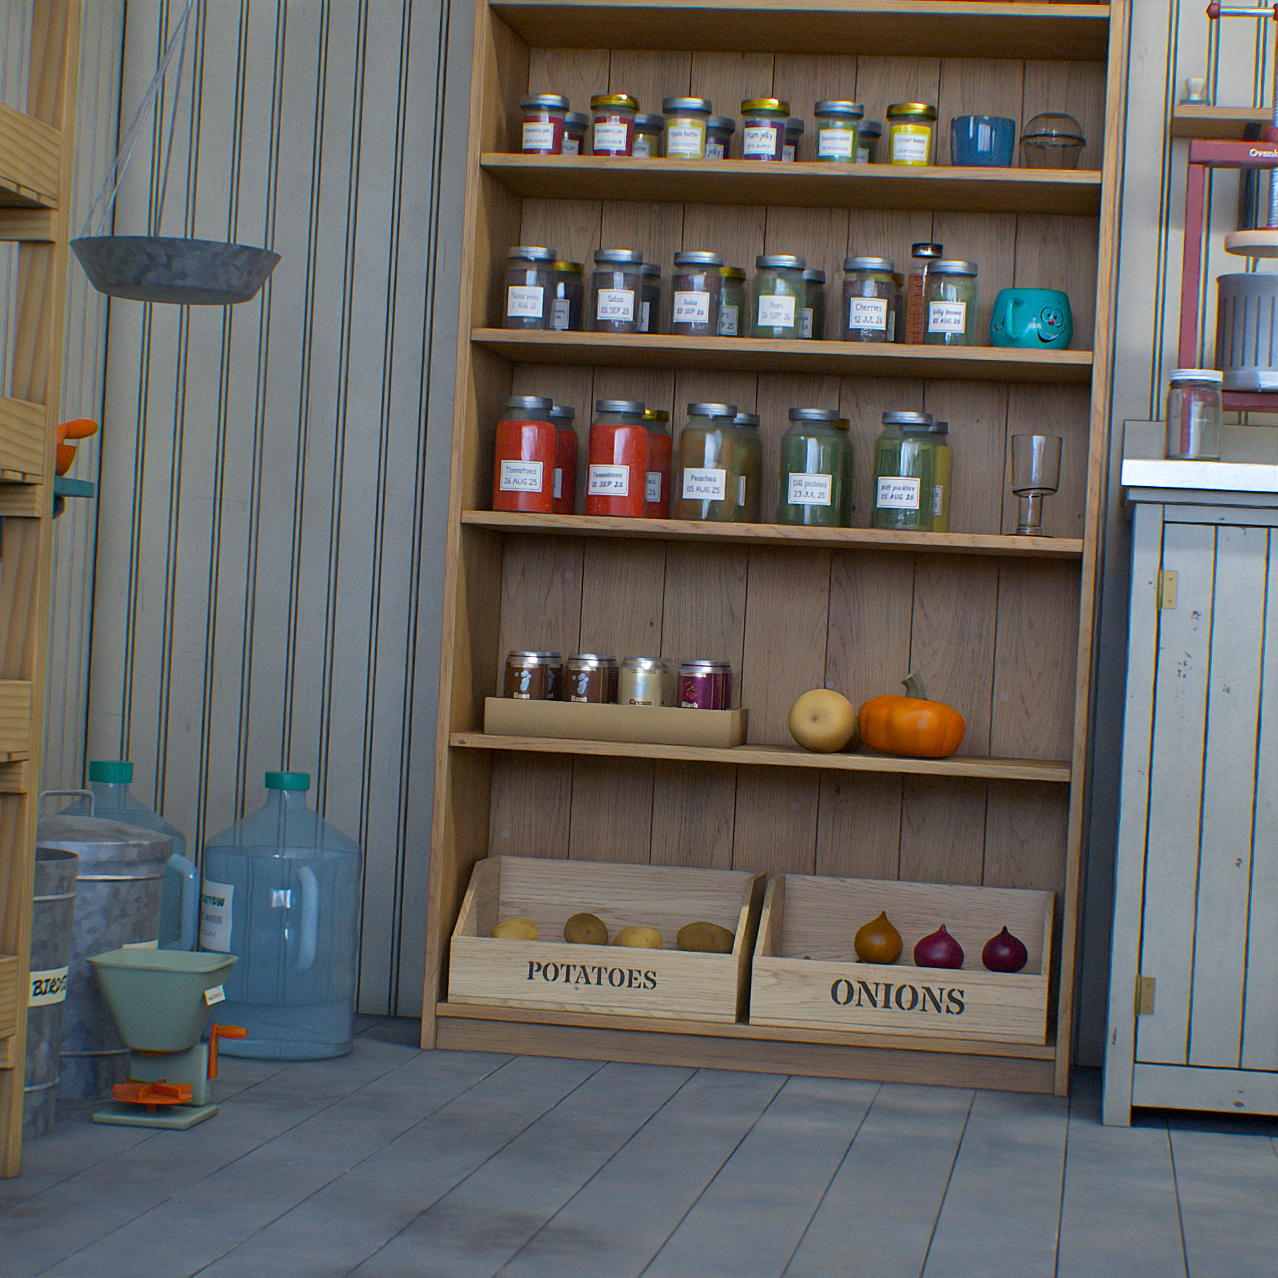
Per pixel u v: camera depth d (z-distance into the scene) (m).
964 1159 3.756
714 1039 4.430
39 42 3.295
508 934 4.531
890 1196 3.478
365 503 4.854
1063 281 4.667
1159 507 4.072
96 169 4.824
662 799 4.758
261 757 4.878
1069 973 4.333
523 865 4.769
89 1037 3.844
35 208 3.275
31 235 3.274
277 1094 3.983
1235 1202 3.547
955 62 4.694
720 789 4.745
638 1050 4.447
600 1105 4.037
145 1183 3.316
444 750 4.472
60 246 3.300
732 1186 3.488
